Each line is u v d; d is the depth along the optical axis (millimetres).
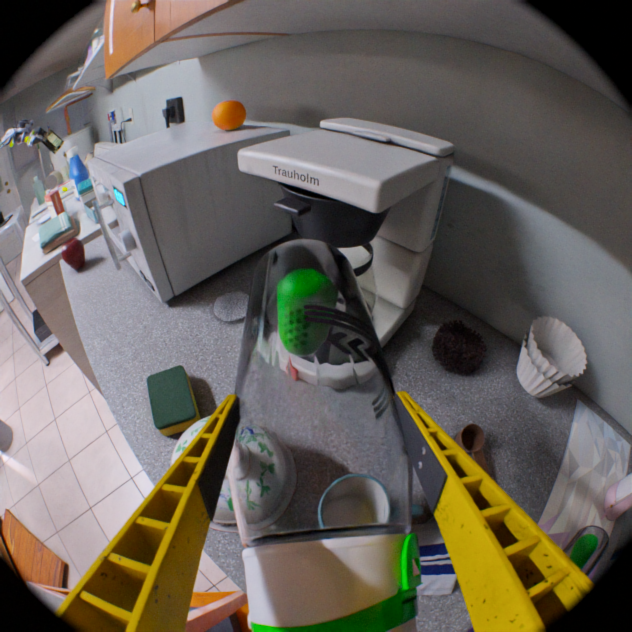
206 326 536
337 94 494
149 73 887
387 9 200
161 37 266
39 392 1346
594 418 373
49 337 1473
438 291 610
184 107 868
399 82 397
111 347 496
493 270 487
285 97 581
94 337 511
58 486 979
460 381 458
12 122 1495
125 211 430
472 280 533
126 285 621
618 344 325
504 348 504
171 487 67
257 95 628
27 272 687
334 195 264
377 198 237
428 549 267
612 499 229
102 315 554
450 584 235
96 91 1553
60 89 1802
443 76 337
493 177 393
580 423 373
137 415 406
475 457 346
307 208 292
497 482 333
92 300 587
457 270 548
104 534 880
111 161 495
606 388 371
